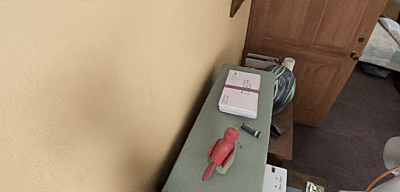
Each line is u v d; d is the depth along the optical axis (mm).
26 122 123
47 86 134
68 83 152
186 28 364
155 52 276
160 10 261
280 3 1435
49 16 122
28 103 122
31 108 125
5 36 96
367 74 2970
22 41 108
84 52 160
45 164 144
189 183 360
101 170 218
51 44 129
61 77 144
